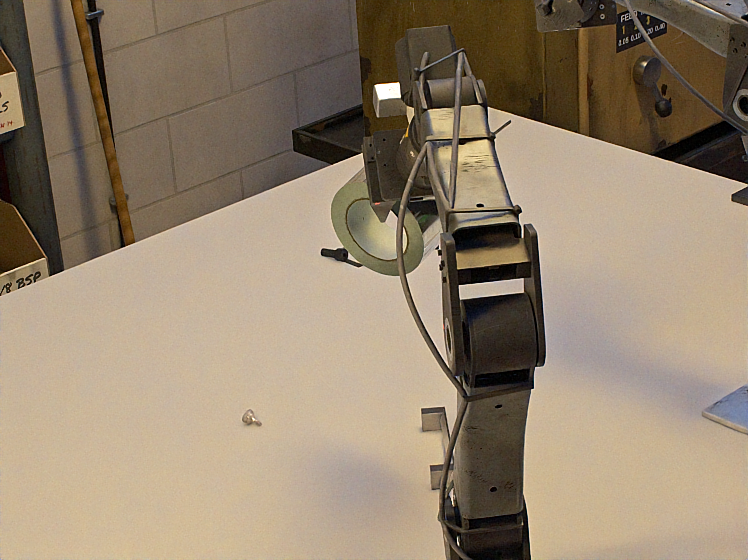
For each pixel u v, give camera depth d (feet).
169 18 13.257
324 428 6.829
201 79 13.641
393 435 6.748
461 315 4.864
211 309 7.841
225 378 7.249
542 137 9.489
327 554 6.052
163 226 13.794
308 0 14.180
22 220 8.798
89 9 12.730
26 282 8.703
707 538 5.993
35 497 6.505
